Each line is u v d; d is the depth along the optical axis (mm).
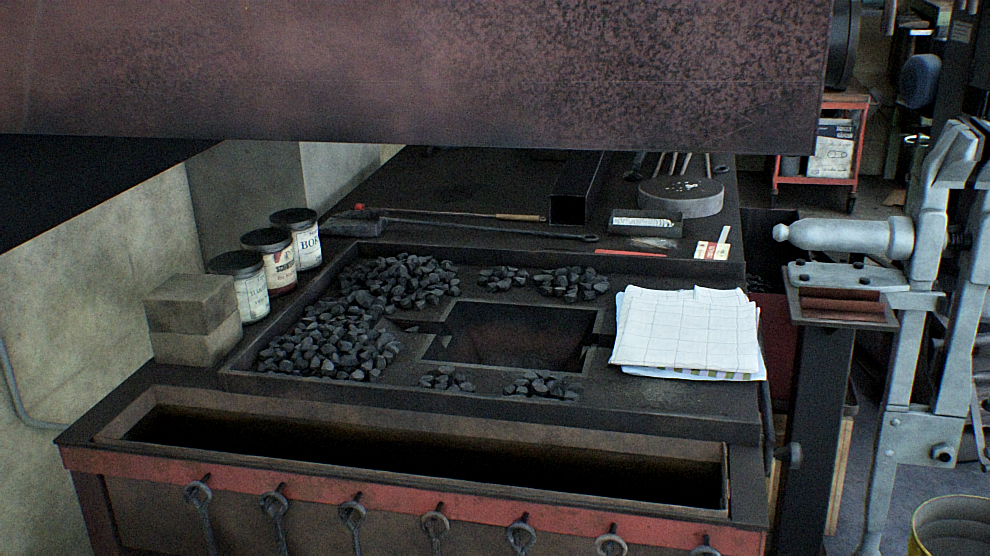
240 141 2193
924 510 1777
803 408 1823
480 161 2575
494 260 1831
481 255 1833
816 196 4554
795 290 1714
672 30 845
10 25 1012
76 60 1011
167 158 1599
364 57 929
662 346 1429
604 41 864
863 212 4306
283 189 2221
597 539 1084
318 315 1611
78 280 1890
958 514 1807
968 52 2431
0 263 1672
